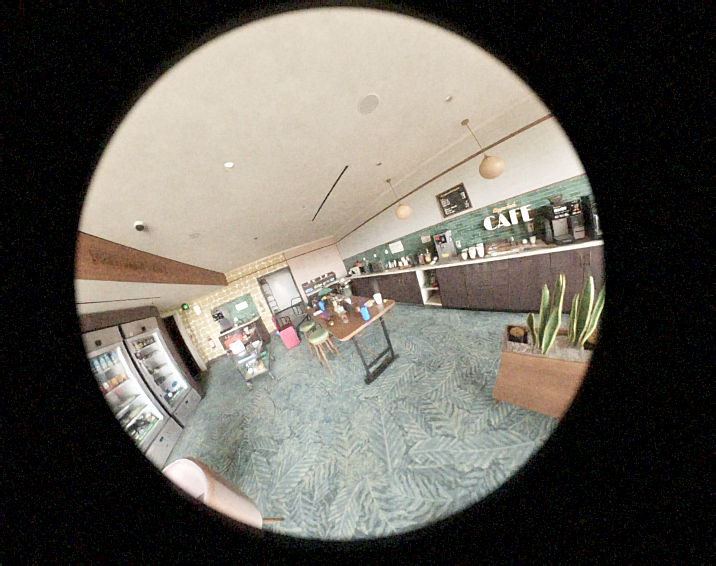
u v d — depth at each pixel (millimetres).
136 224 518
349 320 1463
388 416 889
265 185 1275
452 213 1820
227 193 1066
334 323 1502
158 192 517
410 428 697
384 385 1271
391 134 1063
